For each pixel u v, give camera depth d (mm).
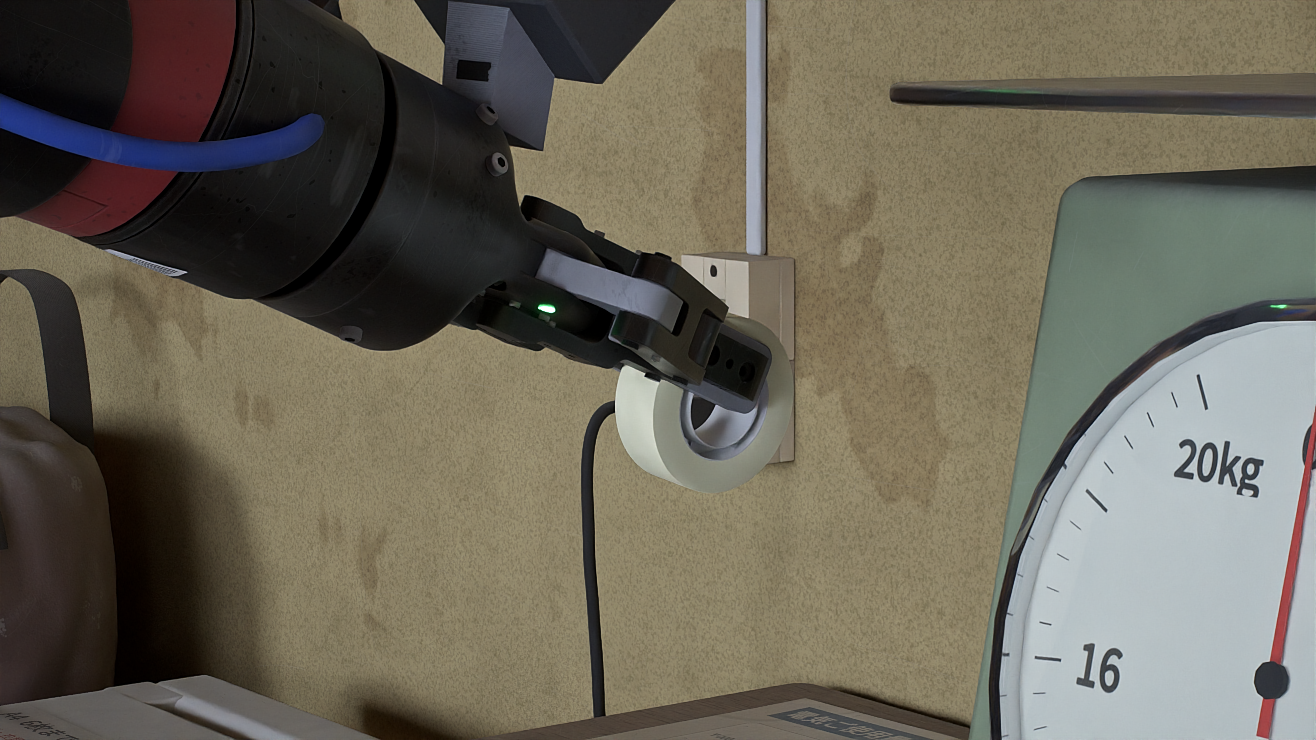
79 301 1914
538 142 821
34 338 1975
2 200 702
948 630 1244
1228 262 786
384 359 1605
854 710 1243
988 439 1215
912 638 1264
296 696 1715
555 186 1458
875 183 1261
